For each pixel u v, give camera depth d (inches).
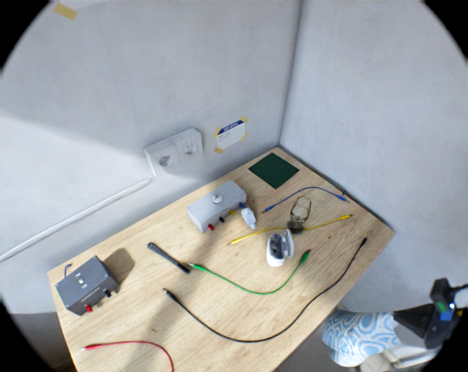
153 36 18.80
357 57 24.40
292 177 35.37
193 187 34.65
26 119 16.09
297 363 44.82
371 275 38.59
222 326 21.60
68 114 18.16
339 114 29.98
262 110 34.06
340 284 24.31
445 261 25.90
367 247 27.29
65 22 14.04
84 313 21.61
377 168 29.00
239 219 30.09
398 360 41.27
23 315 26.72
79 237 26.43
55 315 31.32
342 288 24.01
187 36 20.67
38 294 26.85
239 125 32.78
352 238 28.18
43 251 24.02
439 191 23.48
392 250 32.58
